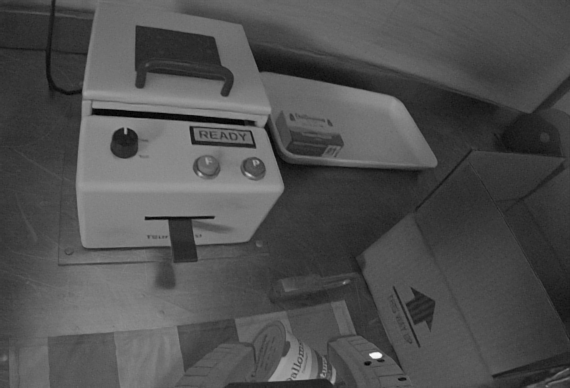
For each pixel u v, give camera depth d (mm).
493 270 323
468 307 352
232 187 345
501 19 800
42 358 286
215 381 154
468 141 911
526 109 1202
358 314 461
